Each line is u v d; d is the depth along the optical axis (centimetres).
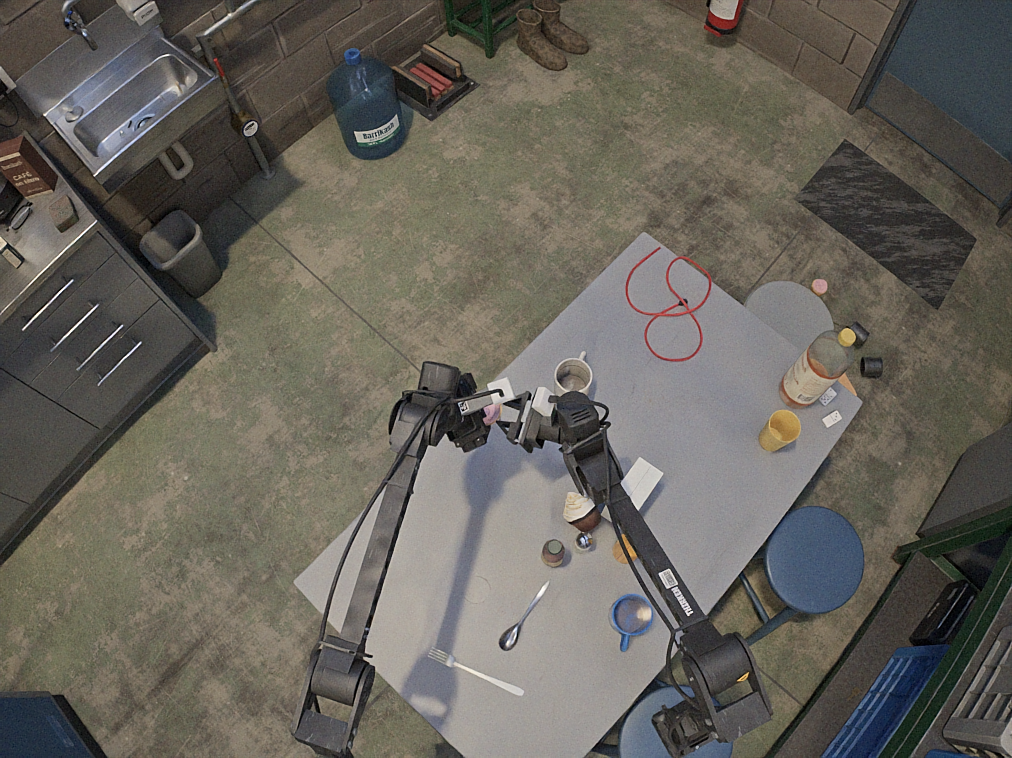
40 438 195.0
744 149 273.9
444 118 283.0
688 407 154.1
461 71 283.3
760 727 192.2
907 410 229.2
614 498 107.6
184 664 203.0
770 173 269.0
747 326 161.3
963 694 121.4
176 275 234.1
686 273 167.0
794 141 275.7
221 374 241.1
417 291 251.3
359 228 262.7
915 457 222.6
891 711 157.3
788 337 192.1
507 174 270.5
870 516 215.6
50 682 199.3
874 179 267.3
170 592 212.0
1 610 208.5
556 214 262.6
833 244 255.7
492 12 292.9
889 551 210.8
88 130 186.5
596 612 138.0
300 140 281.4
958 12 212.0
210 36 203.9
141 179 229.1
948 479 217.3
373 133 259.3
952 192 266.1
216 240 263.4
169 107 180.5
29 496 205.4
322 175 273.4
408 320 247.0
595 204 264.0
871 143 275.8
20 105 169.8
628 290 165.5
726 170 269.6
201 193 258.2
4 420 177.3
